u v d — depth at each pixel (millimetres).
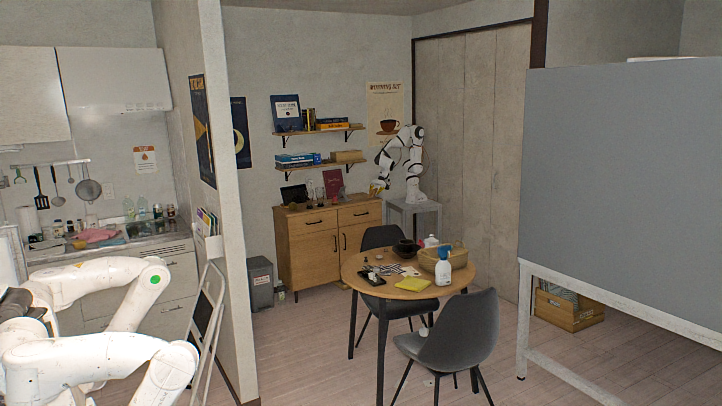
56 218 3307
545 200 2510
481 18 3697
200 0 2188
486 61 3738
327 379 2972
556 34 3265
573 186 2348
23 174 3167
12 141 2828
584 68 2207
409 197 4357
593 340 3322
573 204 2363
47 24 3089
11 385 902
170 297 3222
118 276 1382
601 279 2288
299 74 3996
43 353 915
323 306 3966
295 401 2775
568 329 3434
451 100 4156
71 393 1160
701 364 3018
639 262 2111
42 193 3239
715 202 1818
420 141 4254
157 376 950
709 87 1781
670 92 1900
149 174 3550
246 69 3768
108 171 3411
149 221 3541
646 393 2755
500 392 2796
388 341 3388
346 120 4080
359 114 4356
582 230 2340
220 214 2444
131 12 3306
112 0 3239
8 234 1676
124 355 942
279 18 3825
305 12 3923
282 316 3816
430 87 4379
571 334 3408
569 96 2296
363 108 4365
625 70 2043
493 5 3576
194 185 2965
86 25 3192
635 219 2098
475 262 4197
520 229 2693
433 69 4305
